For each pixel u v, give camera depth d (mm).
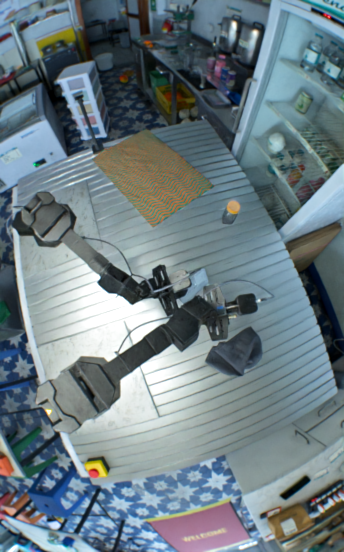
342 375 1251
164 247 842
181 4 1100
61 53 1708
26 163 1803
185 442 652
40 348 717
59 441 1376
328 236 1201
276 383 701
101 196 889
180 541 1043
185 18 968
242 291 787
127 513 1184
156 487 1284
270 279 798
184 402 691
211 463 1347
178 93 1969
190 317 428
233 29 820
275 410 675
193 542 1031
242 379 709
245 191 895
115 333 735
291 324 755
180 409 695
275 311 776
